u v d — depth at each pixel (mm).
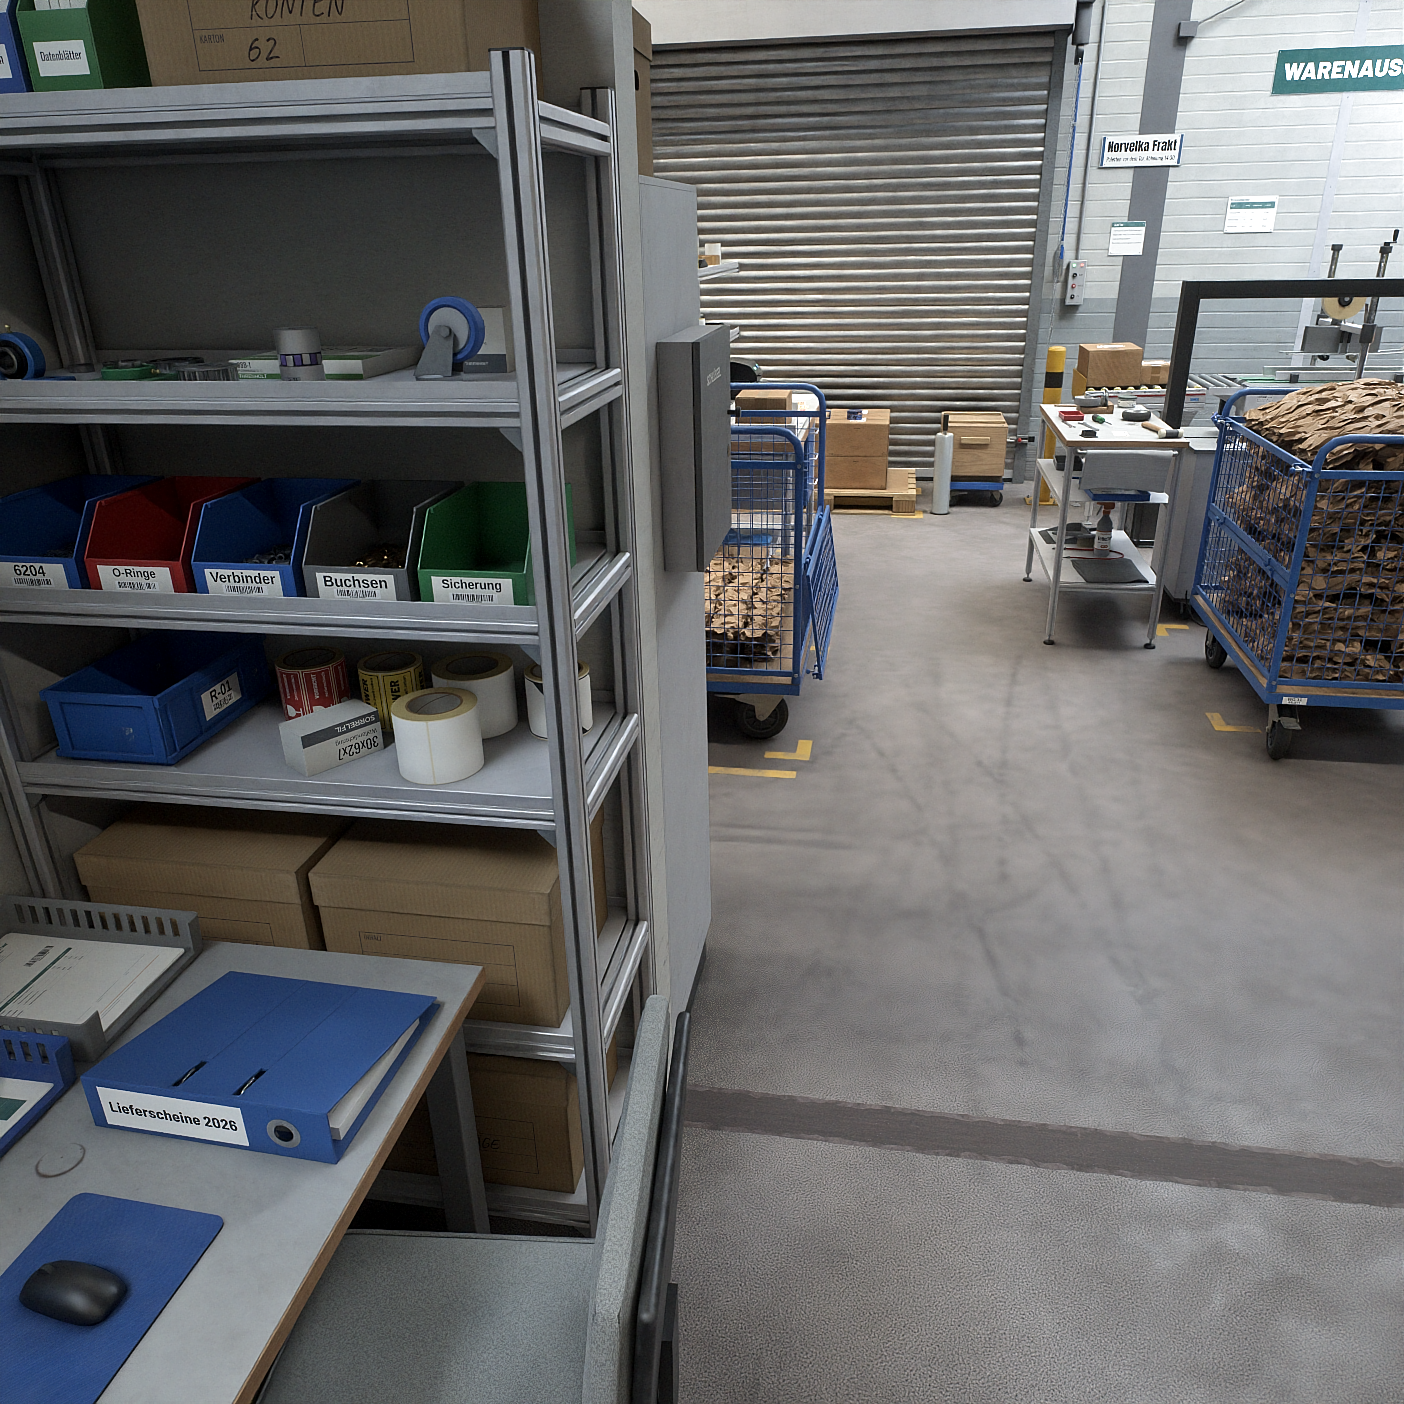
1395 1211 2038
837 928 2895
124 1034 1459
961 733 3992
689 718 2314
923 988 2661
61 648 1803
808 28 6733
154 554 1650
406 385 1304
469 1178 1661
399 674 1731
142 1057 1320
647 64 1923
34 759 1711
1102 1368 1770
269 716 1830
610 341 1584
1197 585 4527
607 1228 978
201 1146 1276
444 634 1431
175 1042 1356
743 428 3422
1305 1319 1842
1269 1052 2433
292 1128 1236
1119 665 4575
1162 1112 2276
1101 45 6760
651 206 1734
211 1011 1434
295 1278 1112
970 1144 2205
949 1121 2263
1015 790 3582
